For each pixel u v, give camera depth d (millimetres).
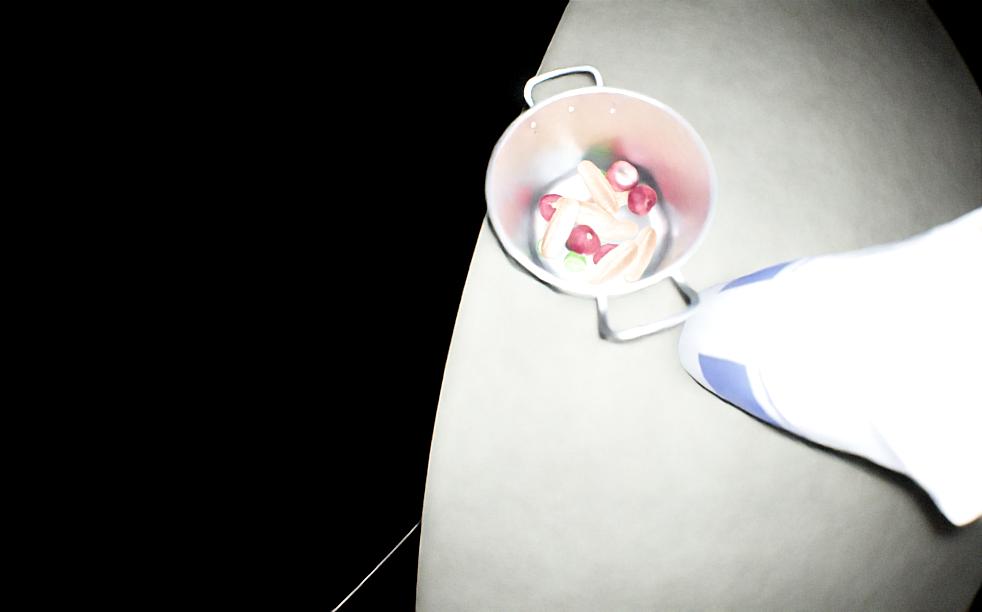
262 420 186
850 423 191
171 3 59
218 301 150
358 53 249
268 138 179
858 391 164
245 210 171
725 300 464
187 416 108
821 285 268
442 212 527
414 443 509
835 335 216
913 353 124
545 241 631
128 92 54
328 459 275
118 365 59
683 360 594
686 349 571
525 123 477
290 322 232
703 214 448
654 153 594
